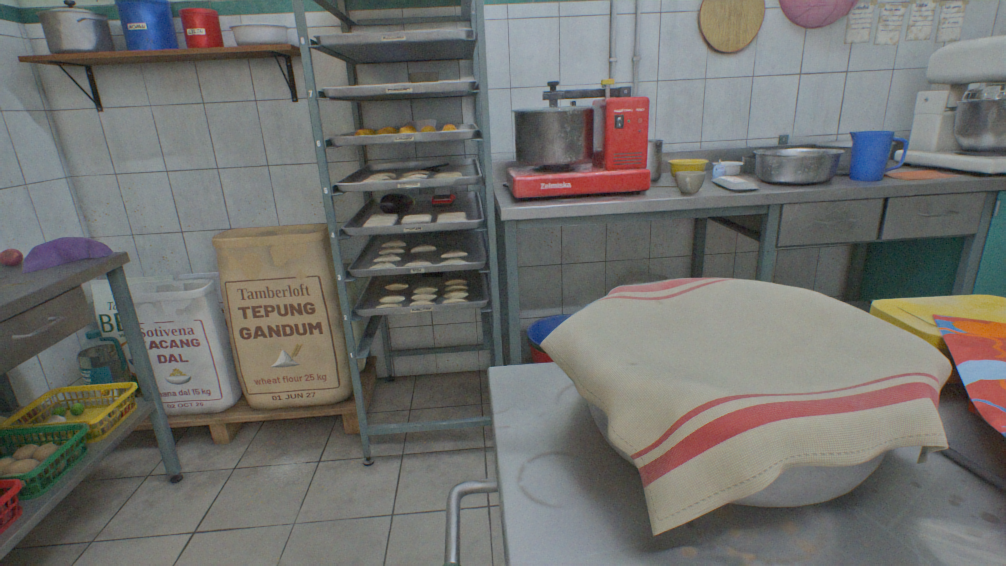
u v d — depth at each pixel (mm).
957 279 1891
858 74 2176
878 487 450
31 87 1925
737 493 354
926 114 2017
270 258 1825
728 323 553
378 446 1963
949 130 1981
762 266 1793
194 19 1798
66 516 1689
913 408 366
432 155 2161
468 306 1722
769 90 2172
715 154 2221
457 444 1952
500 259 2261
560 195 1736
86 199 2122
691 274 2378
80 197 2118
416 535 1544
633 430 398
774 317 547
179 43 1967
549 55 2070
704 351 503
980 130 1791
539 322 2137
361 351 1777
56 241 1483
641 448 403
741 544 400
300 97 2056
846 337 492
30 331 1245
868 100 2213
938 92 1959
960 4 2115
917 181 1748
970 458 479
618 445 405
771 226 1748
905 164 2090
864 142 1762
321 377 1975
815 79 2171
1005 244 1824
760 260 1801
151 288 1980
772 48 2120
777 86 2169
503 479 482
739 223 2048
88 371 1939
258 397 1989
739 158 2234
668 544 403
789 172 1756
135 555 1523
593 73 2103
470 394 2287
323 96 1537
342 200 2194
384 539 1535
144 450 2010
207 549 1531
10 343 1189
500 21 2019
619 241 2336
